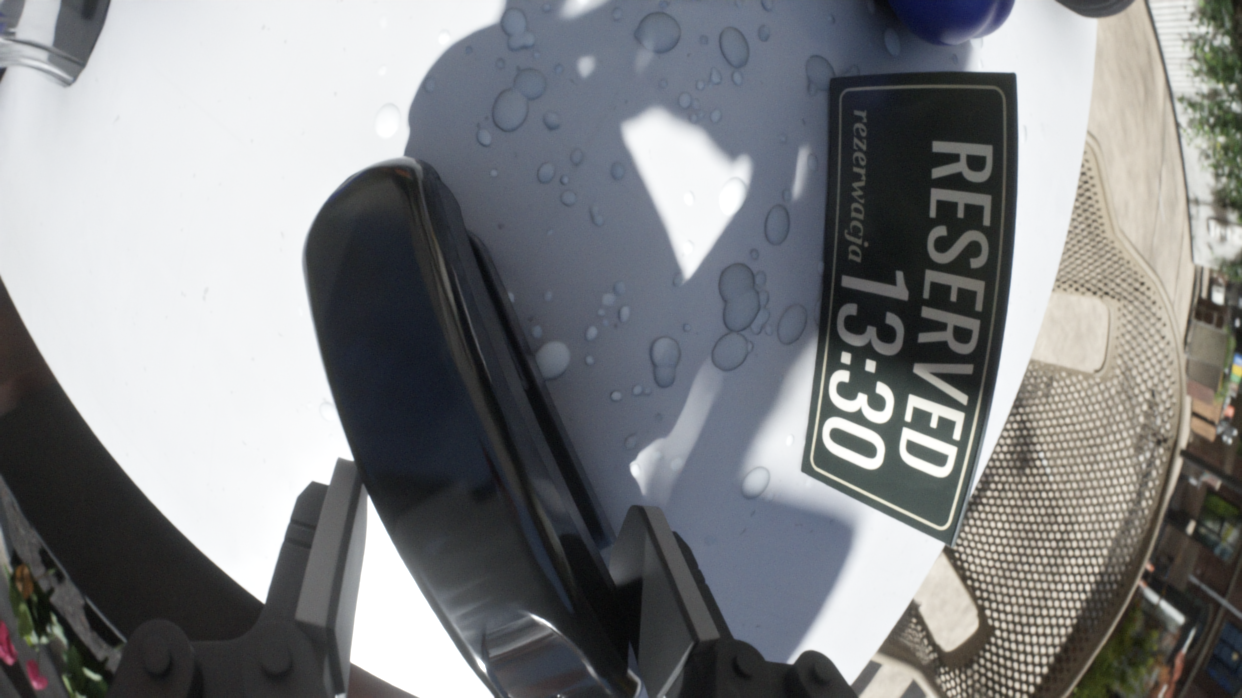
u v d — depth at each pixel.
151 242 0.095
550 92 0.117
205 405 0.110
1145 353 0.337
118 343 0.096
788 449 0.153
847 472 0.137
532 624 0.075
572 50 0.116
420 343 0.072
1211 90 0.943
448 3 0.106
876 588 0.183
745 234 0.135
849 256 0.132
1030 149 0.157
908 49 0.134
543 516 0.077
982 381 0.098
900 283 0.118
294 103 0.102
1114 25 1.137
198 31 0.087
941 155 0.102
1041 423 1.352
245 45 0.094
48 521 0.311
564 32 0.114
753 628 0.169
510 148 0.118
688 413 0.142
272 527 0.122
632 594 0.097
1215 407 2.749
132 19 0.075
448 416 0.072
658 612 0.086
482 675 0.075
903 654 0.368
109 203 0.086
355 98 0.106
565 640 0.076
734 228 0.134
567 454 0.120
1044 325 1.236
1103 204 0.329
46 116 0.064
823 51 0.129
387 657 0.140
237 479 0.116
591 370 0.133
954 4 0.096
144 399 0.102
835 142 0.132
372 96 0.107
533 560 0.074
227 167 0.100
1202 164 1.407
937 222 0.106
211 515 0.116
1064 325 1.284
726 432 0.146
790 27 0.125
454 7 0.107
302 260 0.076
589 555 0.092
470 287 0.083
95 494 0.482
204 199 0.099
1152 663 1.983
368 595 0.133
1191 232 1.953
